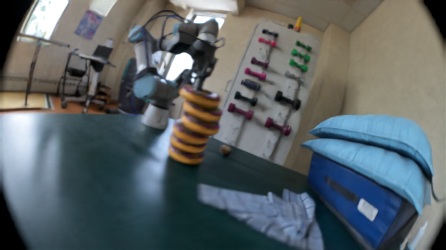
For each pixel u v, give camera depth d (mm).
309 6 1333
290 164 1759
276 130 1023
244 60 1054
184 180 273
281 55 996
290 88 983
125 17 1785
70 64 1138
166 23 2259
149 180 219
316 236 188
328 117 1539
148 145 349
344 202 273
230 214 219
